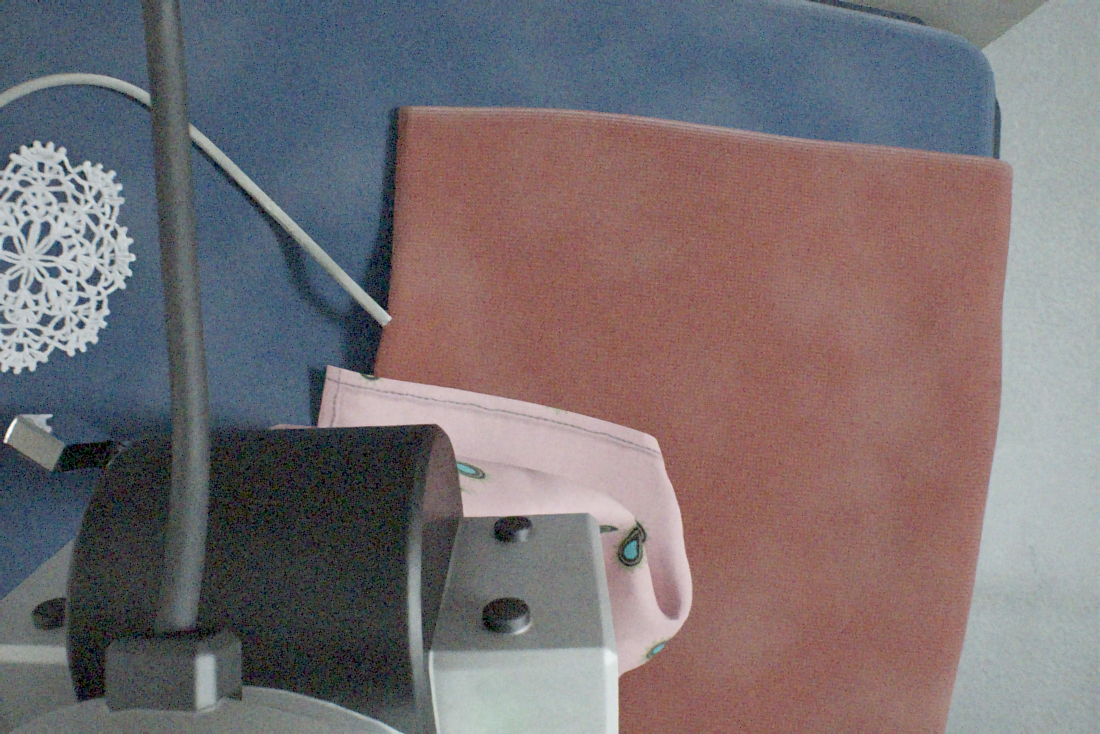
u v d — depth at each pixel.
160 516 0.092
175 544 0.079
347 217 0.335
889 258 0.336
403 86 0.339
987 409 0.329
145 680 0.070
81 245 0.333
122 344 0.331
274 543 0.090
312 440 0.104
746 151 0.335
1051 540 0.879
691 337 0.334
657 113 0.339
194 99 0.337
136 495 0.095
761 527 0.329
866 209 0.336
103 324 0.329
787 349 0.333
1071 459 0.884
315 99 0.338
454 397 0.328
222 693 0.072
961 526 0.326
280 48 0.339
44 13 0.339
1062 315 0.894
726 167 0.334
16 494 0.327
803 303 0.334
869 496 0.330
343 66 0.339
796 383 0.332
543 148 0.336
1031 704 0.868
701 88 0.340
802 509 0.330
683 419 0.332
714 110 0.340
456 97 0.339
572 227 0.335
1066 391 0.889
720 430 0.332
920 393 0.331
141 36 0.339
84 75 0.333
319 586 0.087
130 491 0.095
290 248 0.334
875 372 0.333
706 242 0.333
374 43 0.340
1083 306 0.895
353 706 0.087
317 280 0.334
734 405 0.332
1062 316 0.894
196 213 0.335
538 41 0.341
